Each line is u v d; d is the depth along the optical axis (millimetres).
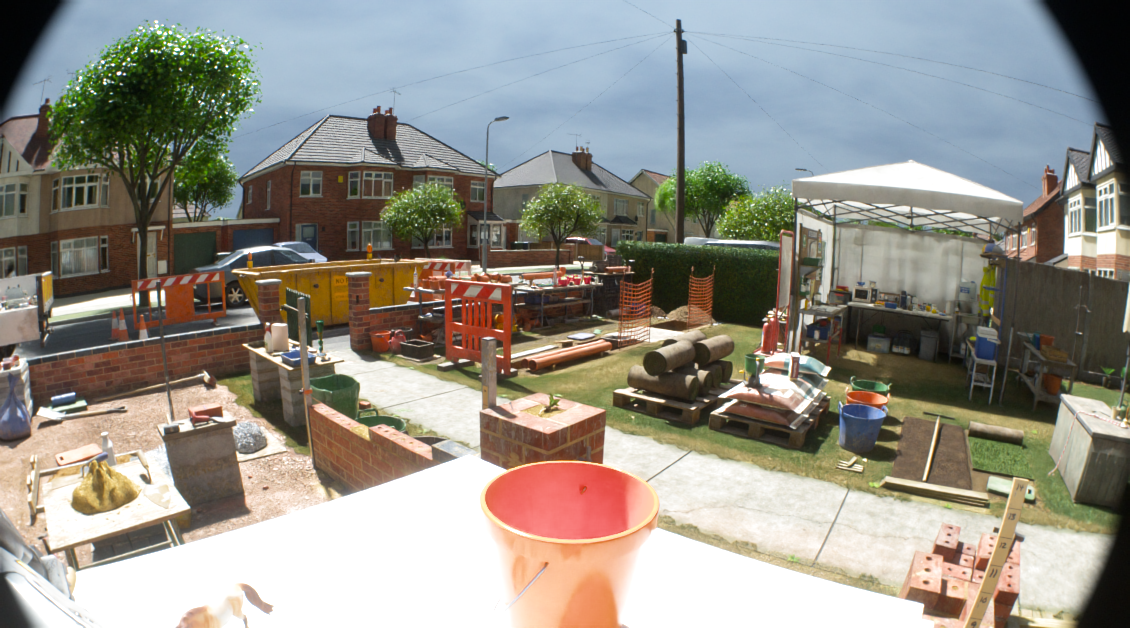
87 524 1178
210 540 953
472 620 835
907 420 4170
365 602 852
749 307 9717
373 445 2697
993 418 4101
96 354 4071
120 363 4317
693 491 3147
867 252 7894
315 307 8056
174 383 4619
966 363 6097
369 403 4476
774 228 13632
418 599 881
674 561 1029
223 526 2377
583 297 10186
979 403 4602
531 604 691
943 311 7132
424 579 947
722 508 2913
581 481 882
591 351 6657
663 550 1074
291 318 5692
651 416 4562
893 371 6156
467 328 5839
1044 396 4138
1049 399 4088
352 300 6708
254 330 5637
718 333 8717
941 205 4693
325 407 3213
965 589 1094
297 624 755
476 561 1024
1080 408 2561
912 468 3152
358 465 2856
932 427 3932
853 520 2630
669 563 1023
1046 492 2449
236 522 2448
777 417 3843
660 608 875
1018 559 1328
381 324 7082
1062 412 2887
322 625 767
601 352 6791
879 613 768
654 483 3271
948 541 1588
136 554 1804
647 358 4482
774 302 9371
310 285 7916
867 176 5716
